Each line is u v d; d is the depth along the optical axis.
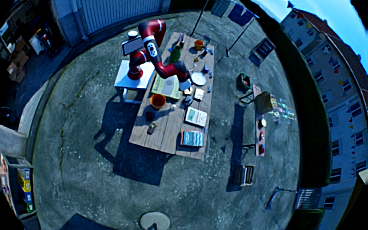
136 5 2.361
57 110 1.315
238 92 2.625
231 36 3.744
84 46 1.914
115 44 2.158
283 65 4.944
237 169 1.840
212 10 2.073
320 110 2.469
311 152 2.458
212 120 2.138
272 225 1.470
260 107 1.889
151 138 1.034
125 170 1.432
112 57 2.022
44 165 0.849
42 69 1.328
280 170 2.215
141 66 1.412
